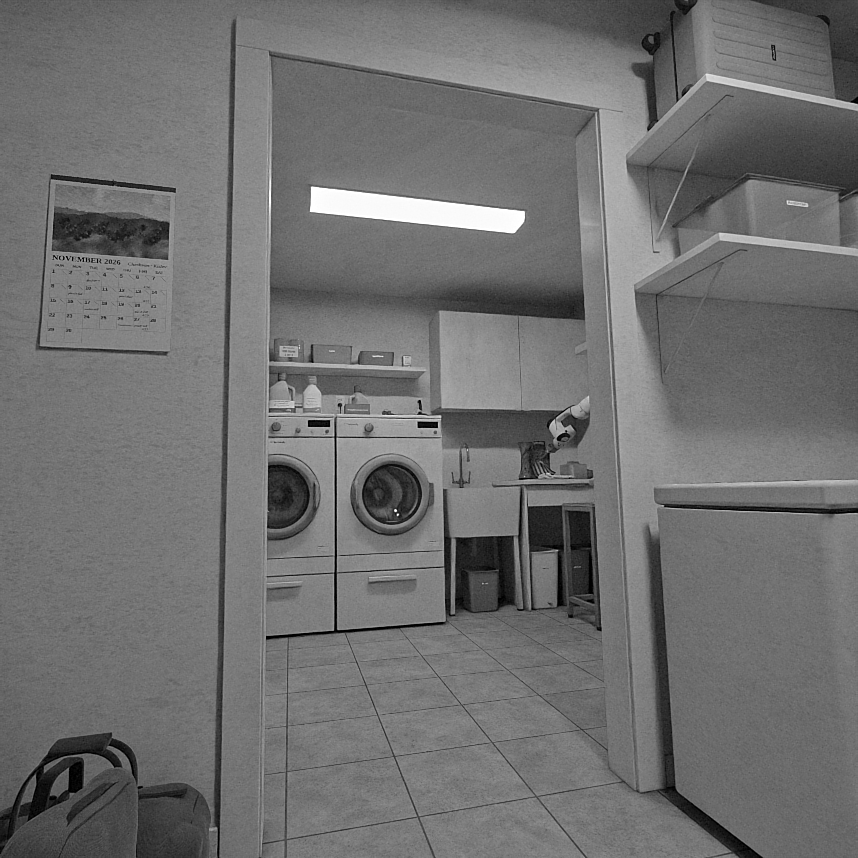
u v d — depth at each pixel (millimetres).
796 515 1090
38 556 1216
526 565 3778
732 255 1414
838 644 1011
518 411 4417
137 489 1281
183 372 1335
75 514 1243
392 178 2738
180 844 1016
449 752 1745
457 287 4225
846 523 1032
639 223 1719
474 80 1611
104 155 1346
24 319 1262
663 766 1515
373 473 3387
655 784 1503
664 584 1472
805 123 1554
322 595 3254
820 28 1615
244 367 1356
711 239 1363
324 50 1504
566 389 4306
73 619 1219
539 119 1752
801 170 1786
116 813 847
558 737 1834
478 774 1606
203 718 1261
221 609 1296
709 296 1729
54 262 1287
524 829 1342
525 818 1387
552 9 1729
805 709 1068
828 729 1022
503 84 1634
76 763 858
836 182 1862
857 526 1037
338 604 3271
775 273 1551
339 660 2726
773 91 1436
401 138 2430
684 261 1457
